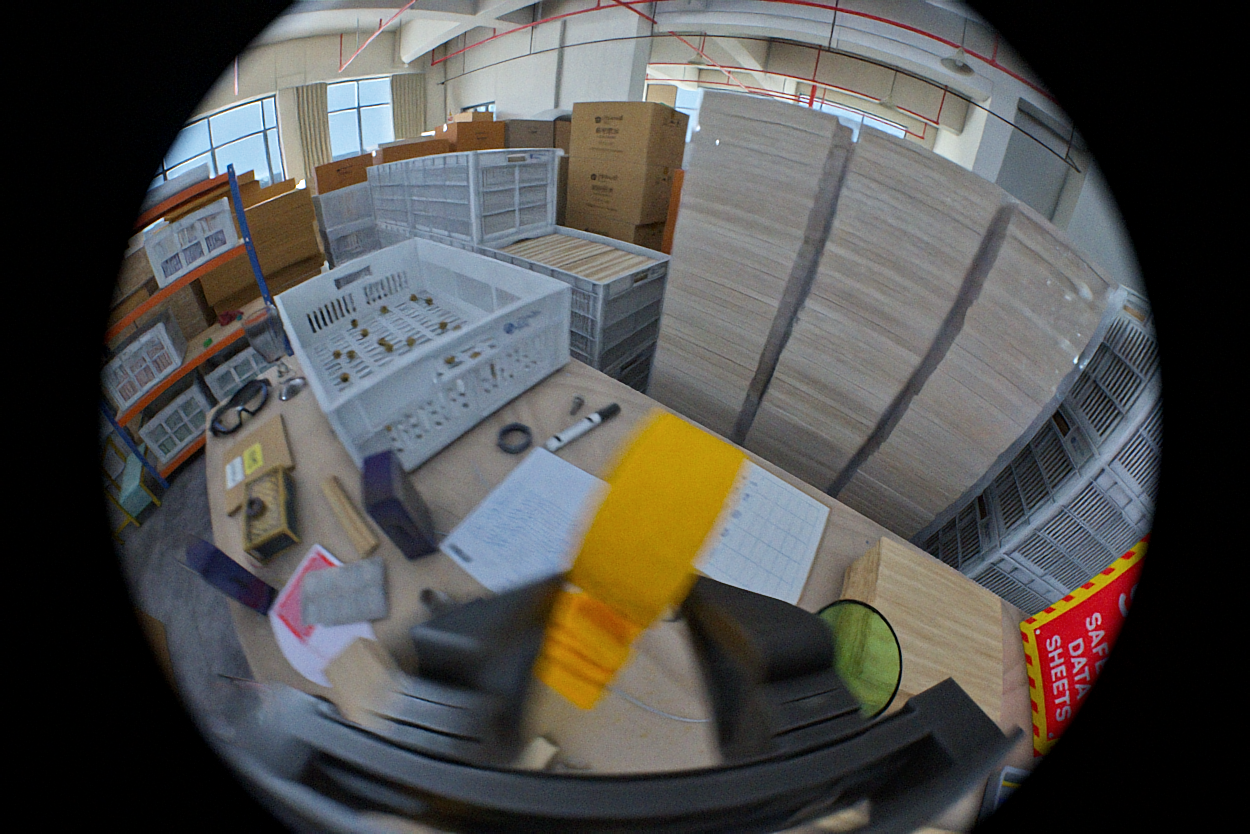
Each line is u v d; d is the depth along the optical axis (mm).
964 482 549
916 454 604
